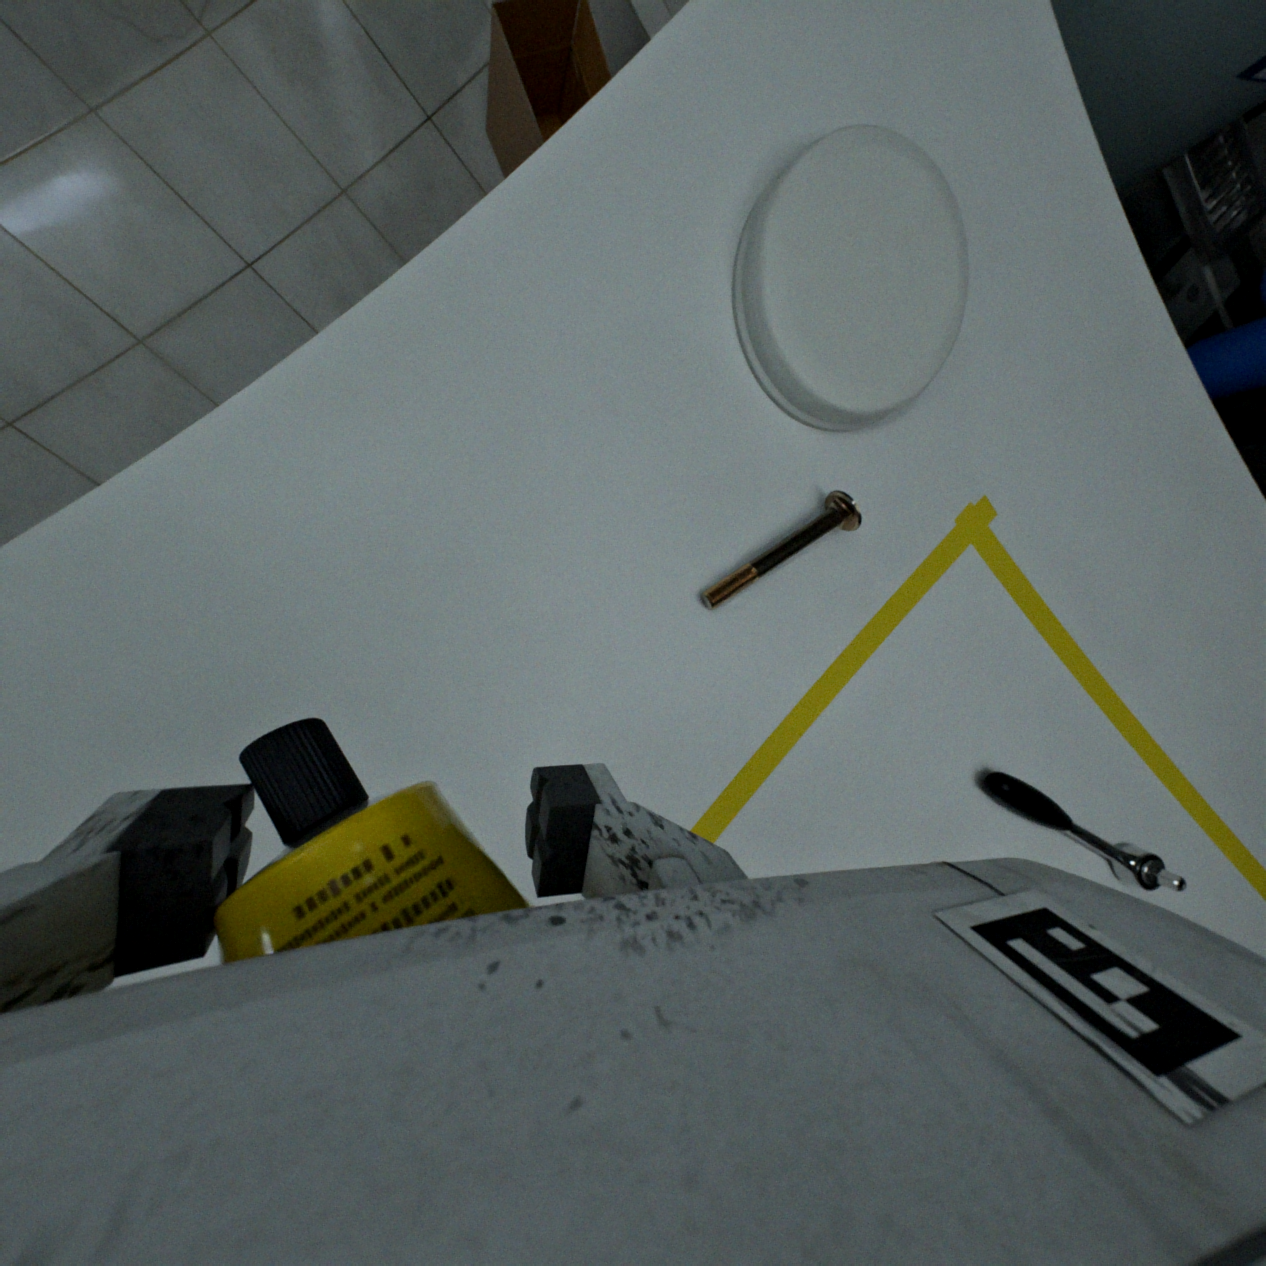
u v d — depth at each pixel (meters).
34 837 0.347
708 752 0.489
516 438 0.416
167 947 0.078
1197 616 0.683
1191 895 0.707
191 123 0.938
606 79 0.946
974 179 0.537
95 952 0.074
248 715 0.373
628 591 0.454
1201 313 1.444
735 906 0.063
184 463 0.354
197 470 0.356
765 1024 0.050
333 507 0.380
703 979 0.053
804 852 0.531
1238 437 1.195
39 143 0.892
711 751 0.490
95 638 0.347
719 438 0.472
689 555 0.470
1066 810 0.640
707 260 0.457
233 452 0.361
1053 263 0.575
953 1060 0.051
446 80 1.045
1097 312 0.598
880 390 0.475
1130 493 0.636
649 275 0.442
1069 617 0.623
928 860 0.582
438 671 0.408
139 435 0.932
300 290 0.987
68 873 0.069
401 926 0.080
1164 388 0.637
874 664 0.544
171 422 0.943
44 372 0.898
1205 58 0.838
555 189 0.415
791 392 0.470
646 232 0.439
